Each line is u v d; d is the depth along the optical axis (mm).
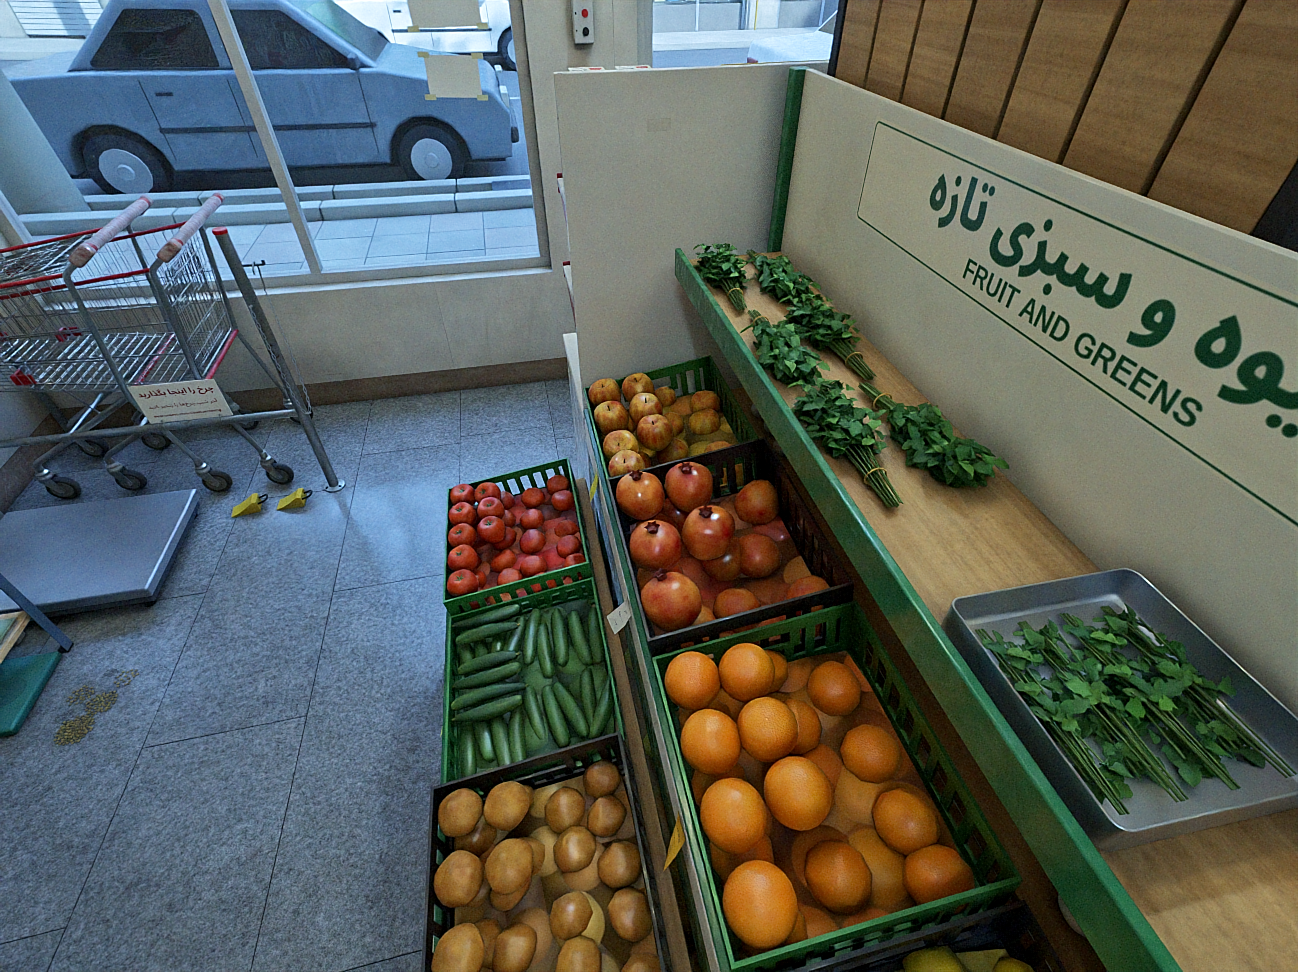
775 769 725
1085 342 630
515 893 891
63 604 2006
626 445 1223
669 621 898
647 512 1074
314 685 1888
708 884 743
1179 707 525
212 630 2040
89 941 1426
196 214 2113
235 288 2666
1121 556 626
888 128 893
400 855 1542
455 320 2878
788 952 623
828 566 967
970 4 789
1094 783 479
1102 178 648
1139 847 456
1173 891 436
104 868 1533
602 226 1255
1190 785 480
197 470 2446
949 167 783
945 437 764
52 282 2529
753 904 628
